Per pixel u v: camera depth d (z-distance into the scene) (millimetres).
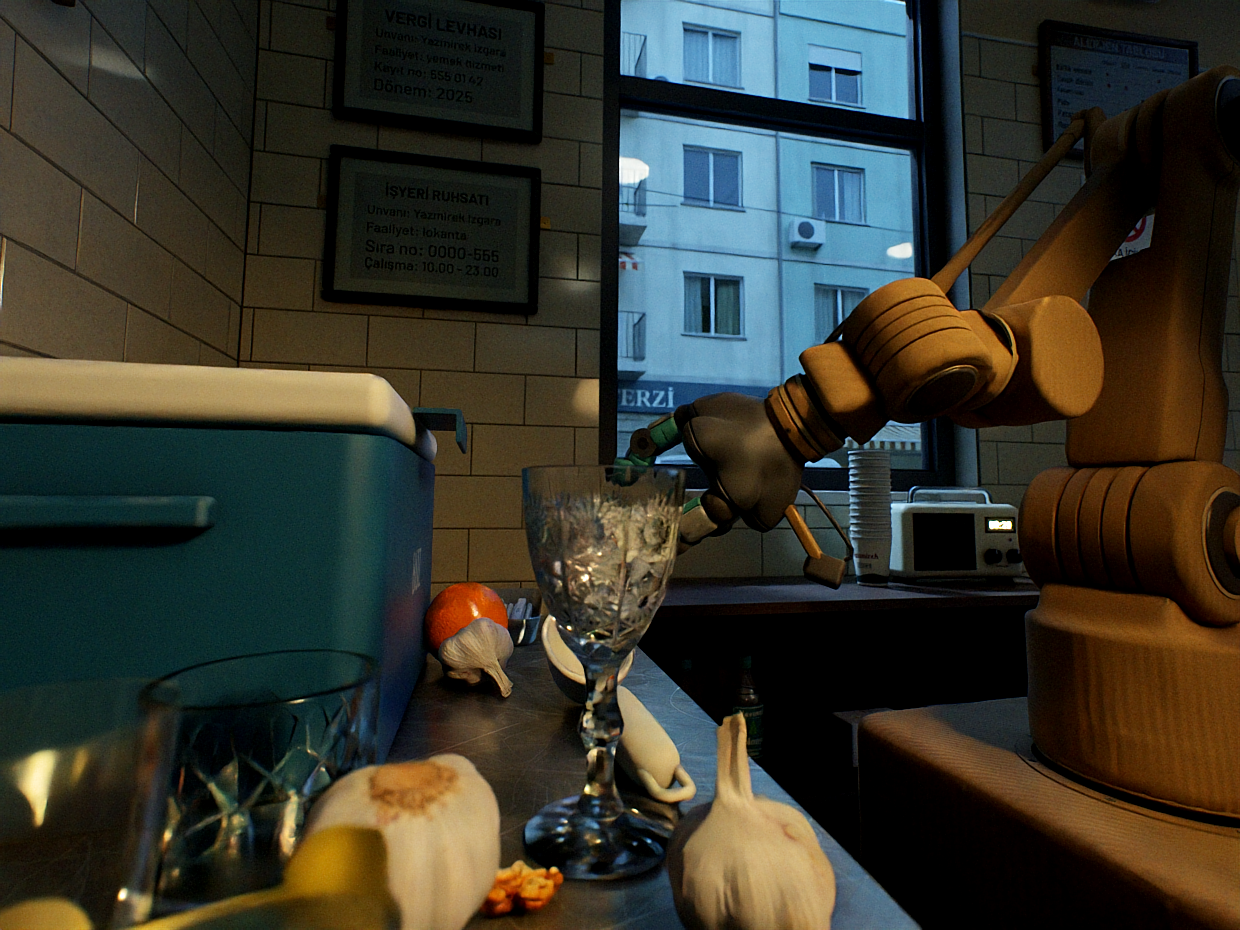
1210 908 343
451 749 395
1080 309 426
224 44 1061
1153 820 419
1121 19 1661
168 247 893
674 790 315
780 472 431
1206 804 418
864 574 1185
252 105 1181
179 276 925
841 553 1358
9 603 297
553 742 408
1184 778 422
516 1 1291
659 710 473
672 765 337
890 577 1324
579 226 1301
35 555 301
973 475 1471
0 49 606
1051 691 487
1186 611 446
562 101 1318
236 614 316
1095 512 478
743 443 419
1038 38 1600
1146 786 432
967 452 1492
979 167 1528
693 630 1246
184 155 933
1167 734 428
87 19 724
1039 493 523
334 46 1230
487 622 527
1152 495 452
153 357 861
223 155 1062
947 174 1583
